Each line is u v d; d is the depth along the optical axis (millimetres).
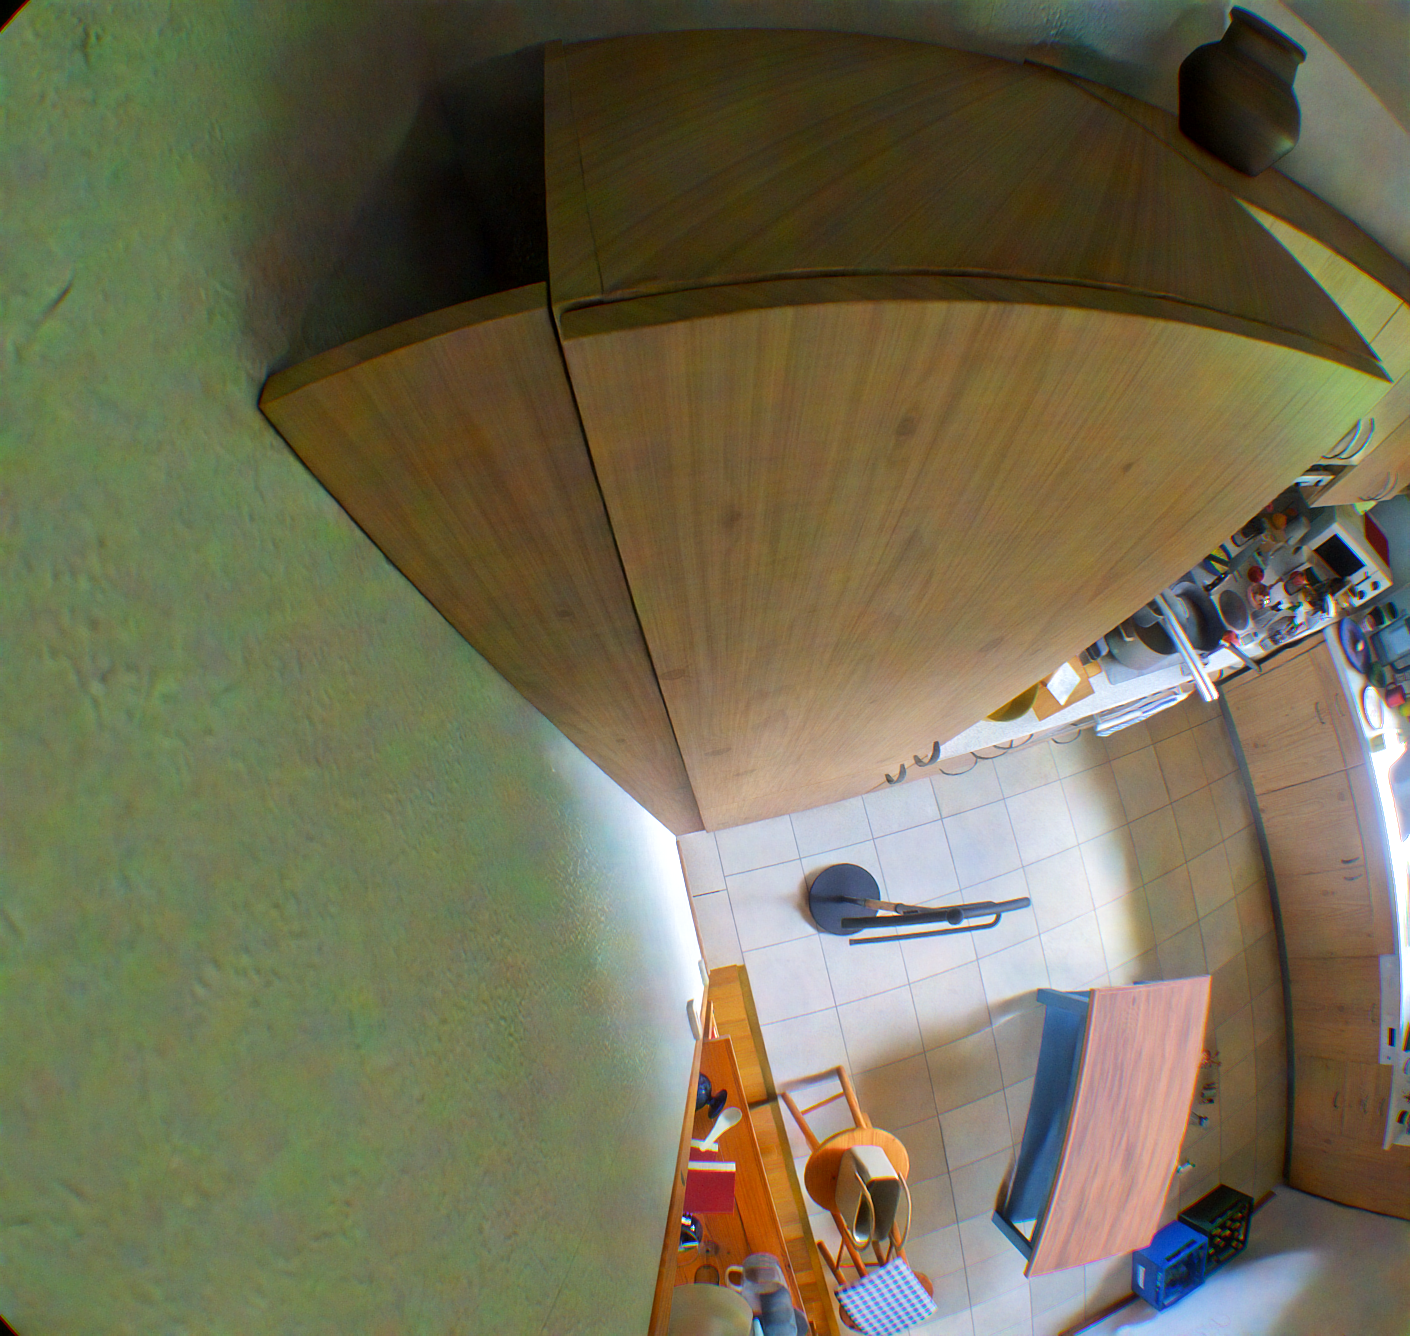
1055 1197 1323
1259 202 304
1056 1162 1438
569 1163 285
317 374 164
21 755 59
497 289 648
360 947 177
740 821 1961
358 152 225
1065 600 527
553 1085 314
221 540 143
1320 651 1662
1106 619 635
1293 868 1863
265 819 146
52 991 50
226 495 146
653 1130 524
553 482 257
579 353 171
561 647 425
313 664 193
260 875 136
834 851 2209
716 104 245
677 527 282
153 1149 56
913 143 230
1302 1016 1655
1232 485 348
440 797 288
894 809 2262
